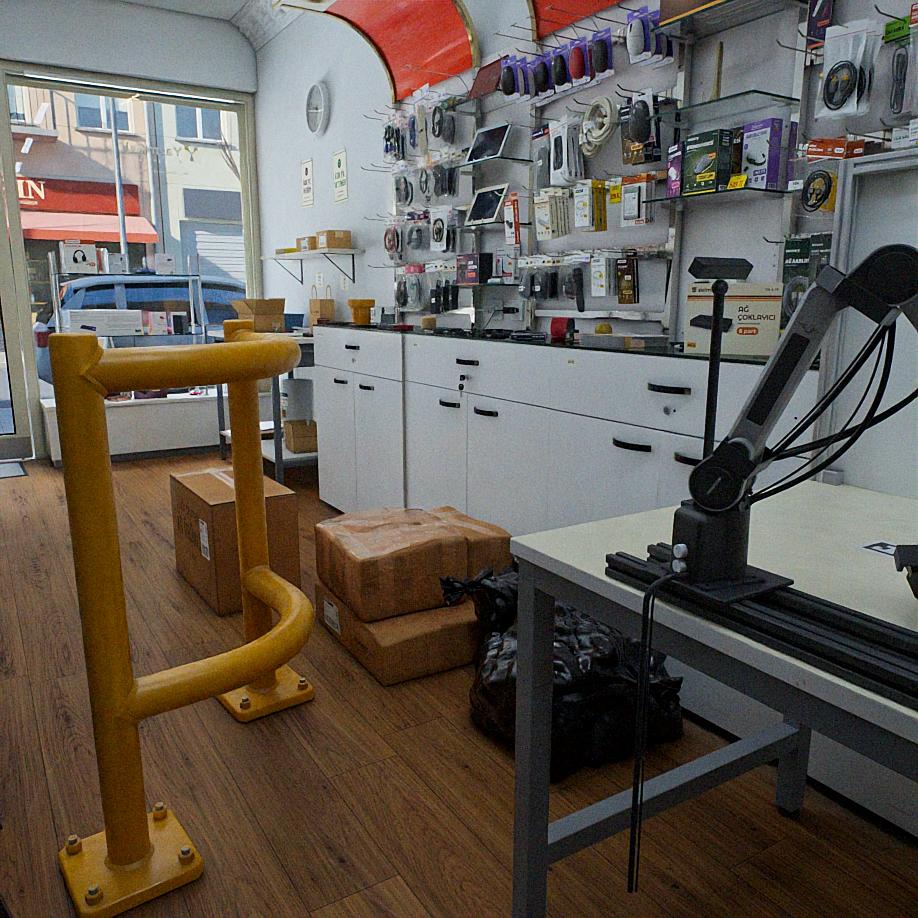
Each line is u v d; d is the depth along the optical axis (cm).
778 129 212.9
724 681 91.0
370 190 440.7
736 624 88.9
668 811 176.4
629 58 263.7
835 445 160.2
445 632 238.6
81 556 140.8
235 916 146.4
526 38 311.2
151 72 539.4
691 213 248.6
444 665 240.8
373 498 372.4
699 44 239.1
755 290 197.7
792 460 177.7
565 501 250.0
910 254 77.1
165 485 478.1
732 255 237.2
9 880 155.4
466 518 288.6
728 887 153.8
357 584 238.1
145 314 882.6
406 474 343.1
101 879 151.4
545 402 253.9
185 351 145.9
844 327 155.3
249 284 632.6
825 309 83.6
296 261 548.8
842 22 201.0
